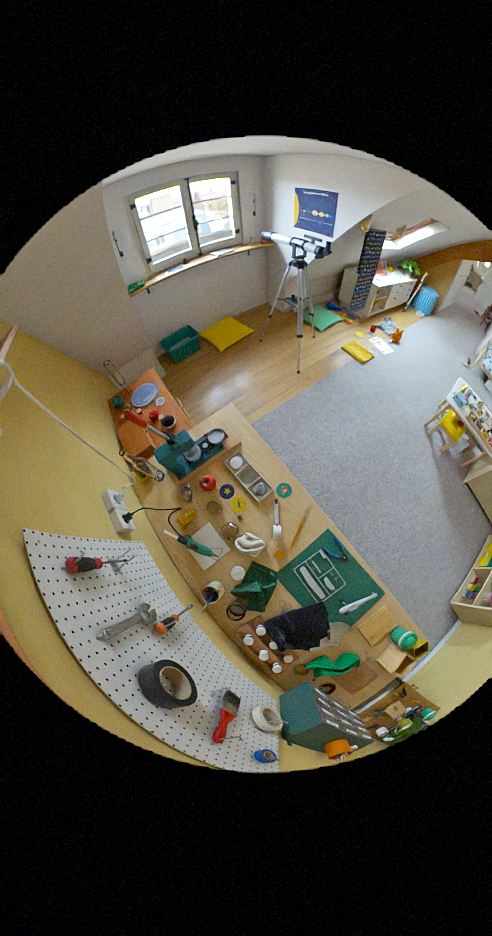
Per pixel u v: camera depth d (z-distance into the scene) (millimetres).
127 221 789
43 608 166
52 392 584
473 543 1397
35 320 419
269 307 2552
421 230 1151
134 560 549
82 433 726
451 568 1344
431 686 609
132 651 269
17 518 225
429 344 2353
